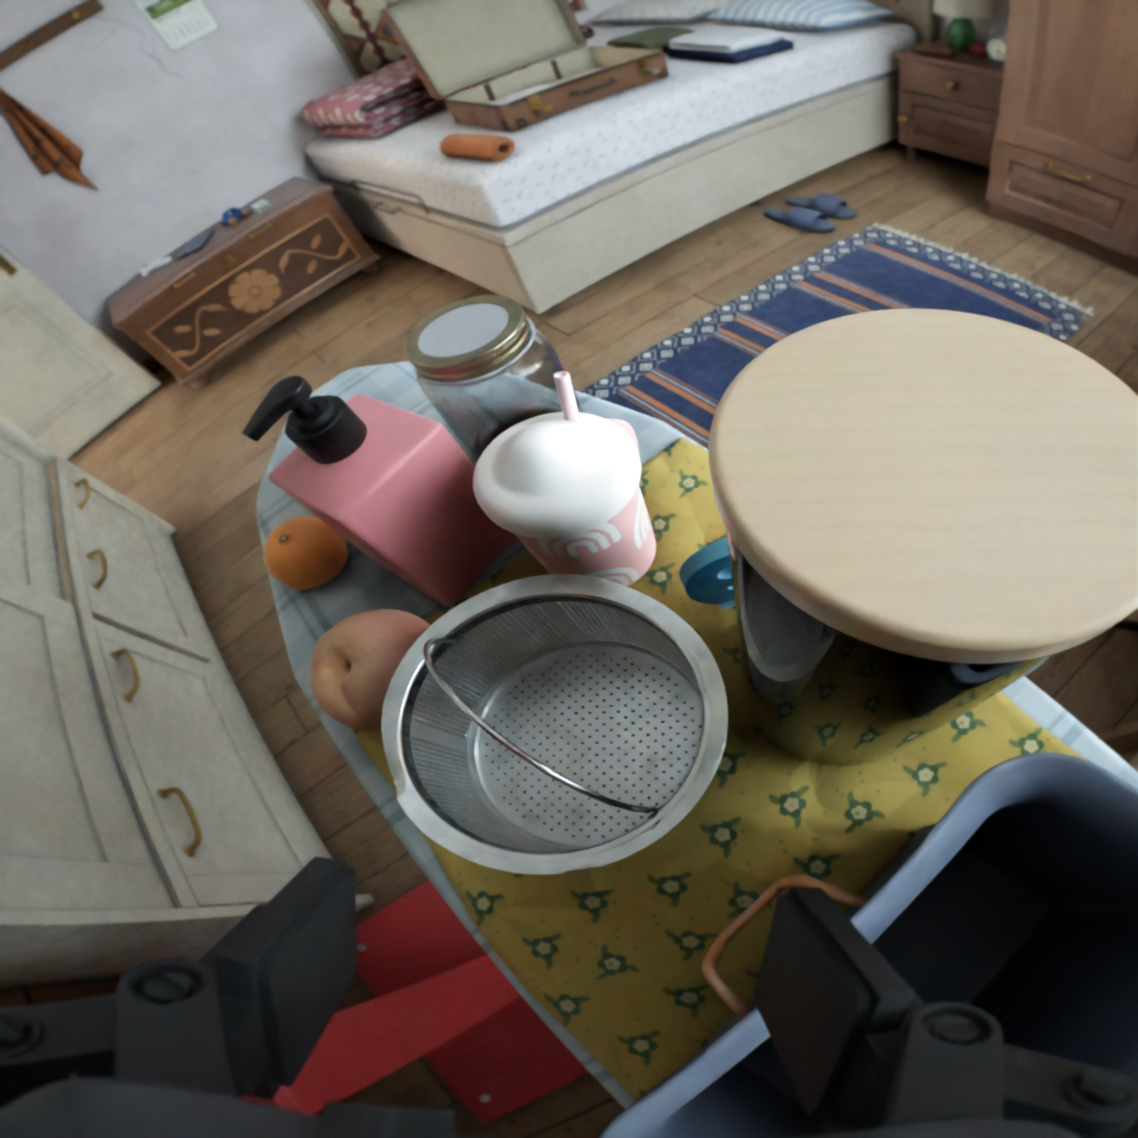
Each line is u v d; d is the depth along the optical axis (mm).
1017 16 912
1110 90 918
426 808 256
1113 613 89
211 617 1640
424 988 729
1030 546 99
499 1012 967
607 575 347
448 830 248
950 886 246
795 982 85
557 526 283
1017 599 96
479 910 305
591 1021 261
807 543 112
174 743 1049
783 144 1683
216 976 69
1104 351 1274
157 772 928
